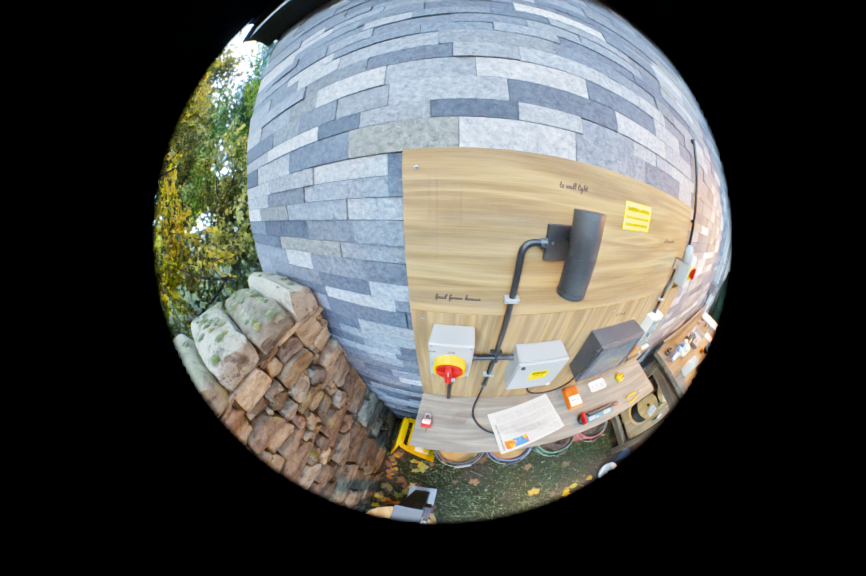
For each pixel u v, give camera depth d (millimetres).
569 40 174
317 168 386
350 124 338
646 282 310
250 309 293
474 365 478
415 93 303
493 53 243
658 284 299
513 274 368
